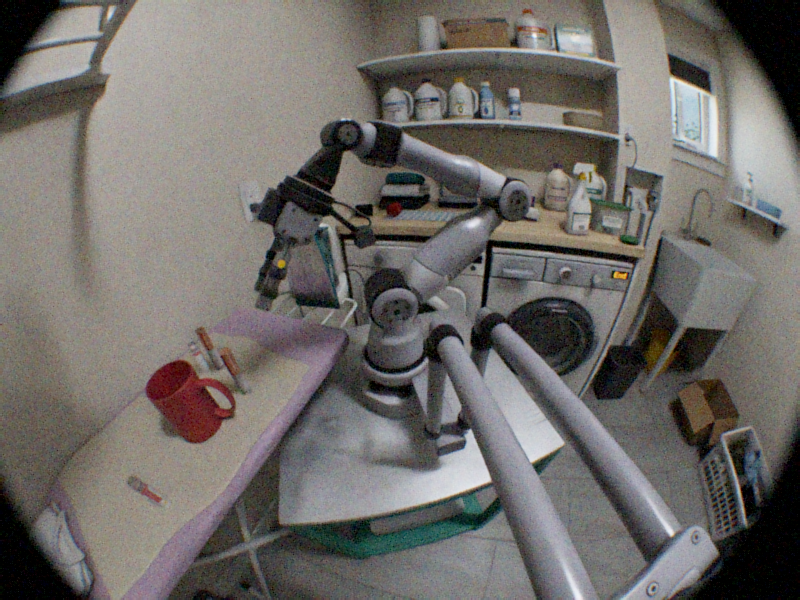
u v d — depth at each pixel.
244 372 0.402
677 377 0.999
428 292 0.360
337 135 0.239
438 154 0.291
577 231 0.792
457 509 0.621
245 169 0.613
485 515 0.583
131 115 0.278
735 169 0.498
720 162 0.582
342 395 0.484
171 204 0.432
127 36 0.173
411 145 0.278
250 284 0.698
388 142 0.268
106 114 0.226
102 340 0.303
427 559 0.614
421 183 1.283
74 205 0.223
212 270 0.568
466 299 1.063
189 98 0.390
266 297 0.281
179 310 0.485
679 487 0.463
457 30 0.810
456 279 1.035
